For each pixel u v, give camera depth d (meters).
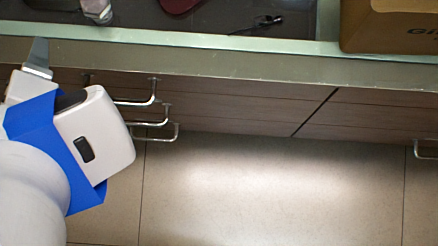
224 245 1.766
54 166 0.528
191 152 1.789
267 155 1.788
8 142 0.518
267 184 1.781
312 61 0.909
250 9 1.118
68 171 0.538
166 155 1.789
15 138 0.520
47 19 1.118
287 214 1.773
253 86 1.042
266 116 1.359
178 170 1.785
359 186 1.779
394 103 1.106
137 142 1.792
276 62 0.909
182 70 0.908
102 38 0.913
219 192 1.779
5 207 0.464
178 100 1.232
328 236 1.767
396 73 0.907
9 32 0.914
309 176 1.782
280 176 1.782
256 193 1.778
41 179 0.510
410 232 1.767
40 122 0.521
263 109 1.269
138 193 1.780
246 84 1.030
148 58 0.910
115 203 1.777
